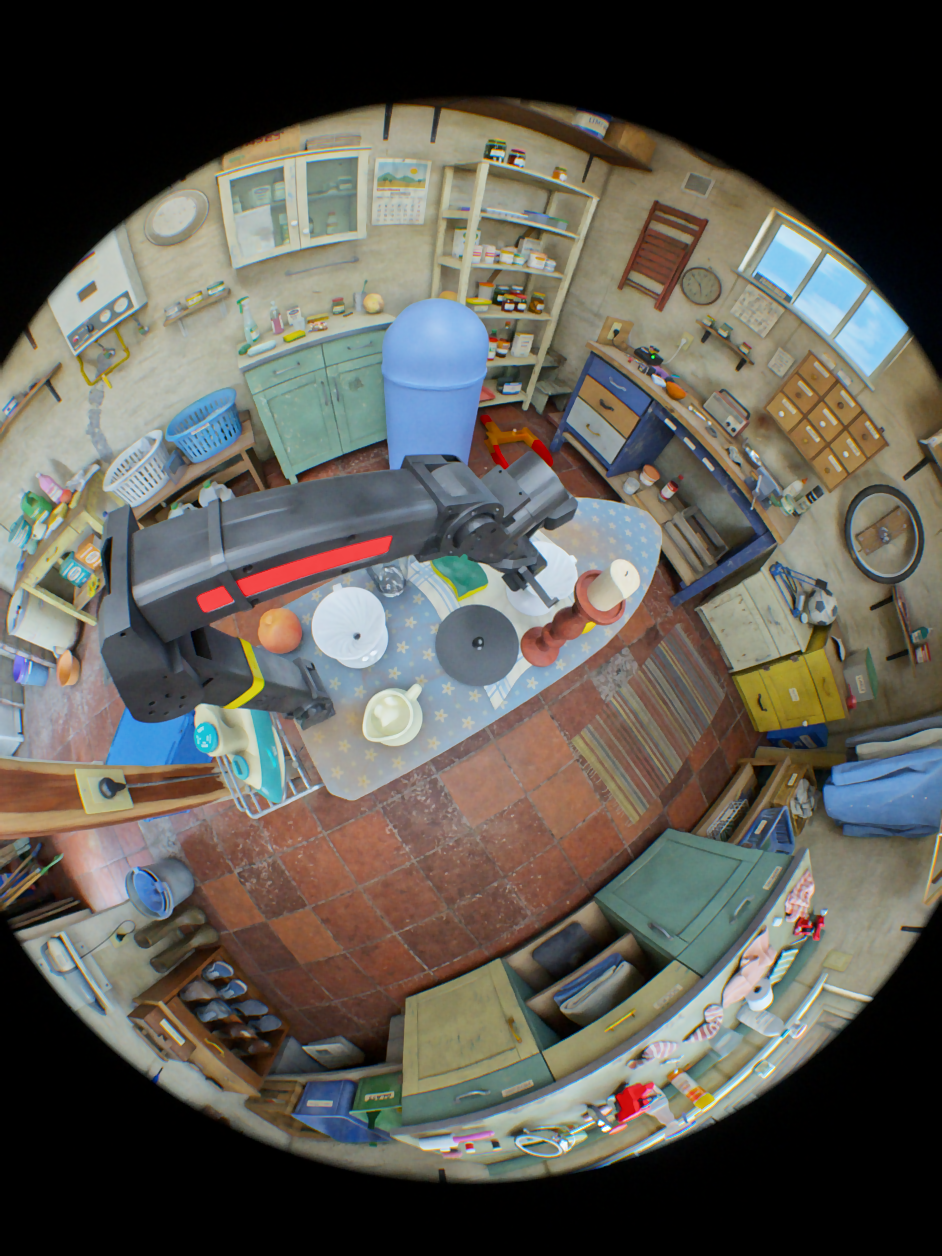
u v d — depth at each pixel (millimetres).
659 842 1174
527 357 1682
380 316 1004
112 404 613
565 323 1614
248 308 741
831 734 1182
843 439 538
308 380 1074
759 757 1321
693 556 1548
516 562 342
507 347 1546
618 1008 451
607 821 1310
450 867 1176
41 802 116
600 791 1353
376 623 481
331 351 996
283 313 882
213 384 997
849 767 585
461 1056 445
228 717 410
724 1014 281
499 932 1088
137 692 111
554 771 1361
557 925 1043
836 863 523
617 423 1396
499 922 1107
